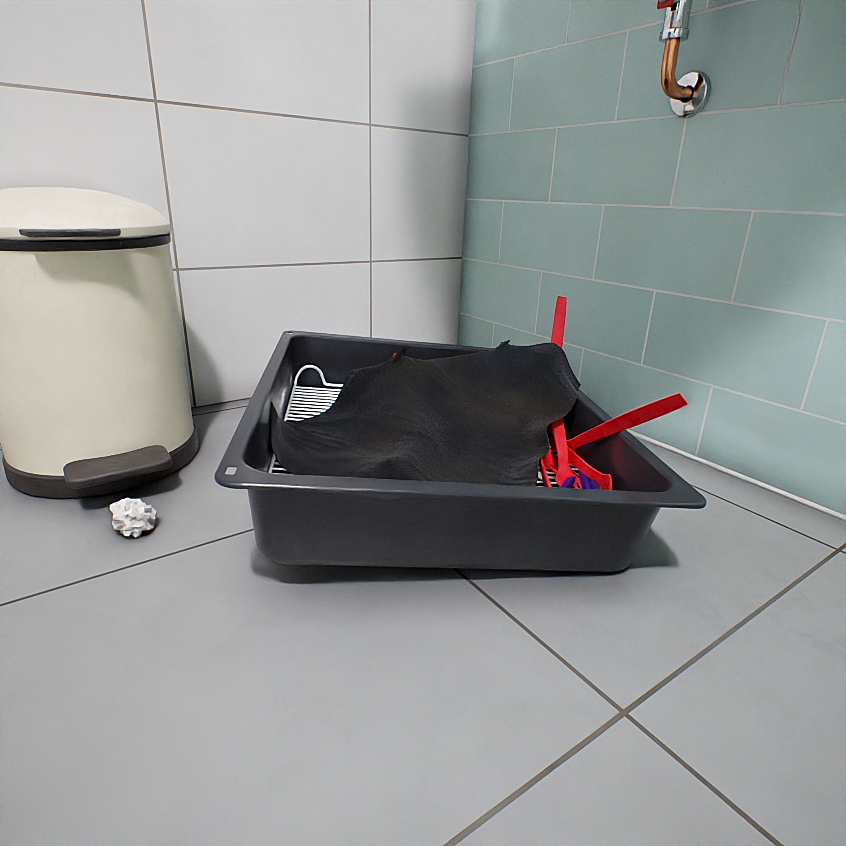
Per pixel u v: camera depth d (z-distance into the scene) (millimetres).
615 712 359
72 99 636
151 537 521
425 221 953
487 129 908
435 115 900
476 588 468
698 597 466
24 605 432
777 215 589
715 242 647
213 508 571
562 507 441
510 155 879
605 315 790
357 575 479
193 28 680
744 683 384
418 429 601
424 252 972
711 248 652
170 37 669
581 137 767
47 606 432
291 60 753
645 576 490
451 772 318
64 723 339
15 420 552
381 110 847
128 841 279
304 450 575
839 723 356
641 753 332
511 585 473
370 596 454
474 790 308
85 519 545
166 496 590
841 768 328
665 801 306
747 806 305
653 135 683
